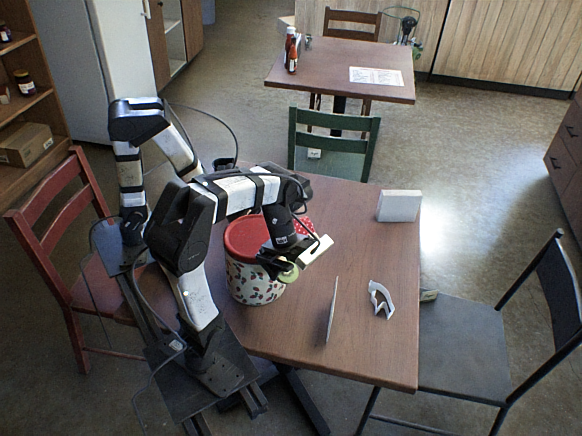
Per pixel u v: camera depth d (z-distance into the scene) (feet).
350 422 5.505
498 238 8.291
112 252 3.948
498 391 4.343
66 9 7.966
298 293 3.900
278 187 2.725
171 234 2.265
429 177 9.708
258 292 3.667
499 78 13.151
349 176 7.007
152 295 3.797
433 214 8.731
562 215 8.930
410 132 11.197
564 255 4.096
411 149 10.568
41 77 8.625
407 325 3.702
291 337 3.552
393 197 4.489
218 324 2.909
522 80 13.060
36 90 8.610
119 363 5.942
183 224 2.220
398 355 3.479
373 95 7.110
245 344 3.480
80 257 7.359
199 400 2.961
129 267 3.824
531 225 8.635
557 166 9.138
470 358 4.610
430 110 12.201
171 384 3.036
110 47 8.488
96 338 6.213
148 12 9.311
